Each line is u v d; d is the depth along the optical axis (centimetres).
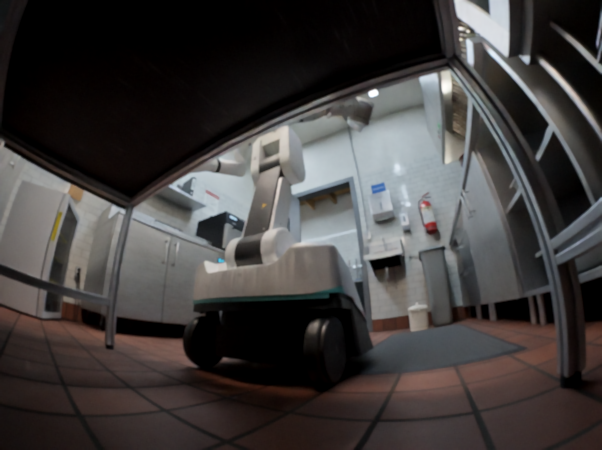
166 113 56.0
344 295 62.5
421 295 242.9
